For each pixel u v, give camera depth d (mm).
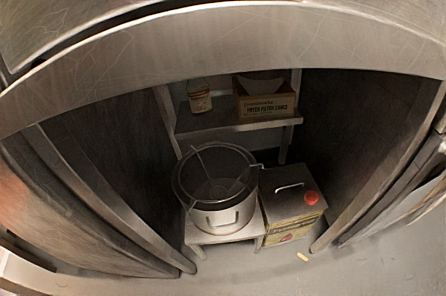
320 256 669
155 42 79
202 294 619
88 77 84
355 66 92
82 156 202
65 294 545
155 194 621
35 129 131
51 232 274
